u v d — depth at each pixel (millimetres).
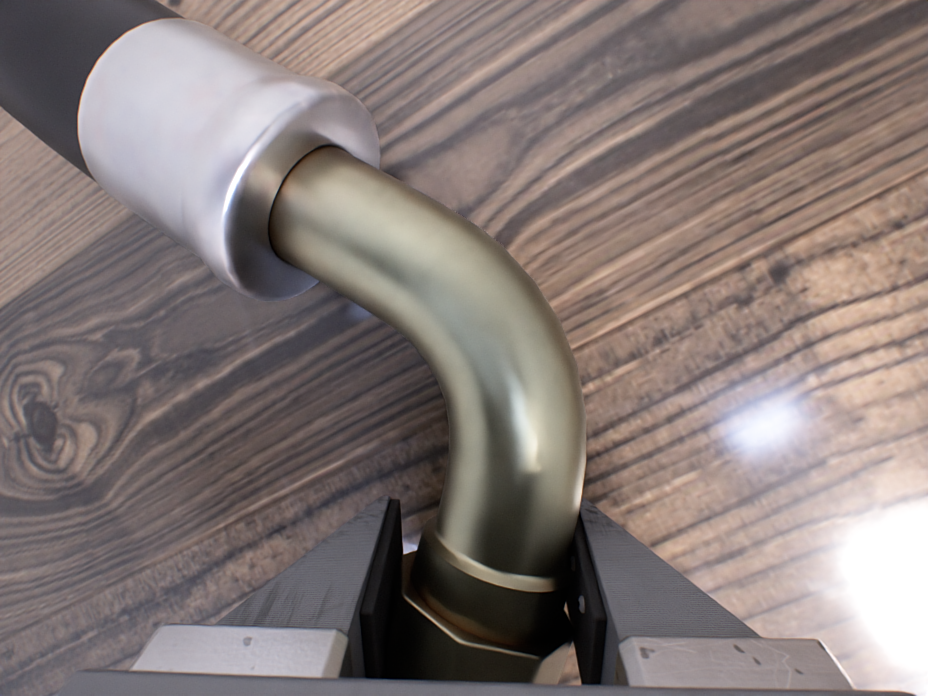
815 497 104
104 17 97
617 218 113
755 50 107
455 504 88
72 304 146
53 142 106
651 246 111
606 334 113
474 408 85
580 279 114
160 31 95
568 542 89
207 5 137
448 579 85
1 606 152
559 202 116
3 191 153
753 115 107
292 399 130
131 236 142
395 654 87
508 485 83
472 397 85
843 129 103
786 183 105
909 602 100
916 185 100
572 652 114
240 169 84
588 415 114
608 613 76
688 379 109
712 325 108
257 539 132
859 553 102
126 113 91
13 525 151
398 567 98
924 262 99
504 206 118
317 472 129
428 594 87
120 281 143
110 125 93
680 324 110
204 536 136
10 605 151
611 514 113
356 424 126
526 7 117
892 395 101
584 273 114
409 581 92
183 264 138
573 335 115
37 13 98
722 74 108
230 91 88
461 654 80
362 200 90
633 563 85
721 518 107
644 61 112
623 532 93
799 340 104
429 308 86
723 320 108
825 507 103
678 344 110
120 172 96
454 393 88
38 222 150
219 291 135
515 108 118
